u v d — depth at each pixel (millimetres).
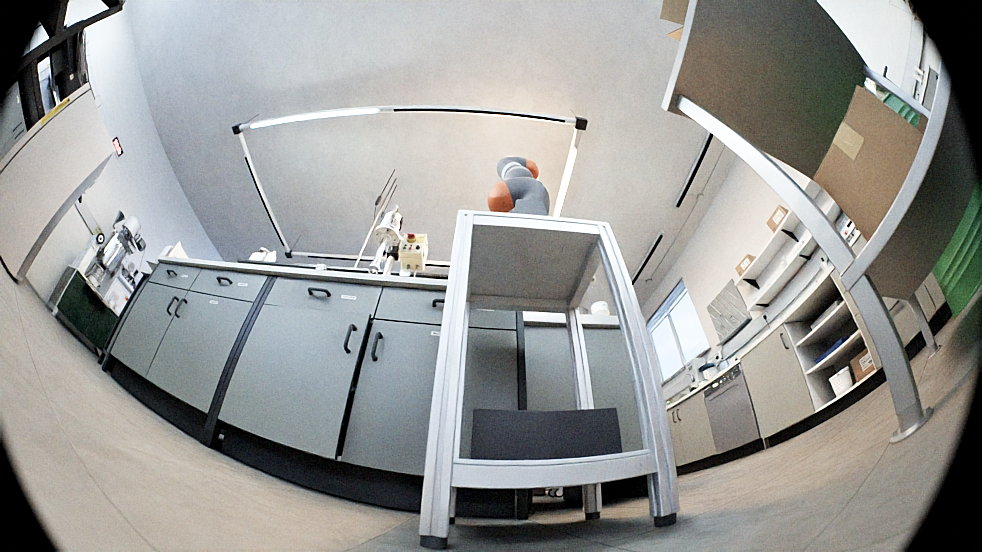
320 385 891
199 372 843
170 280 1129
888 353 90
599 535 345
